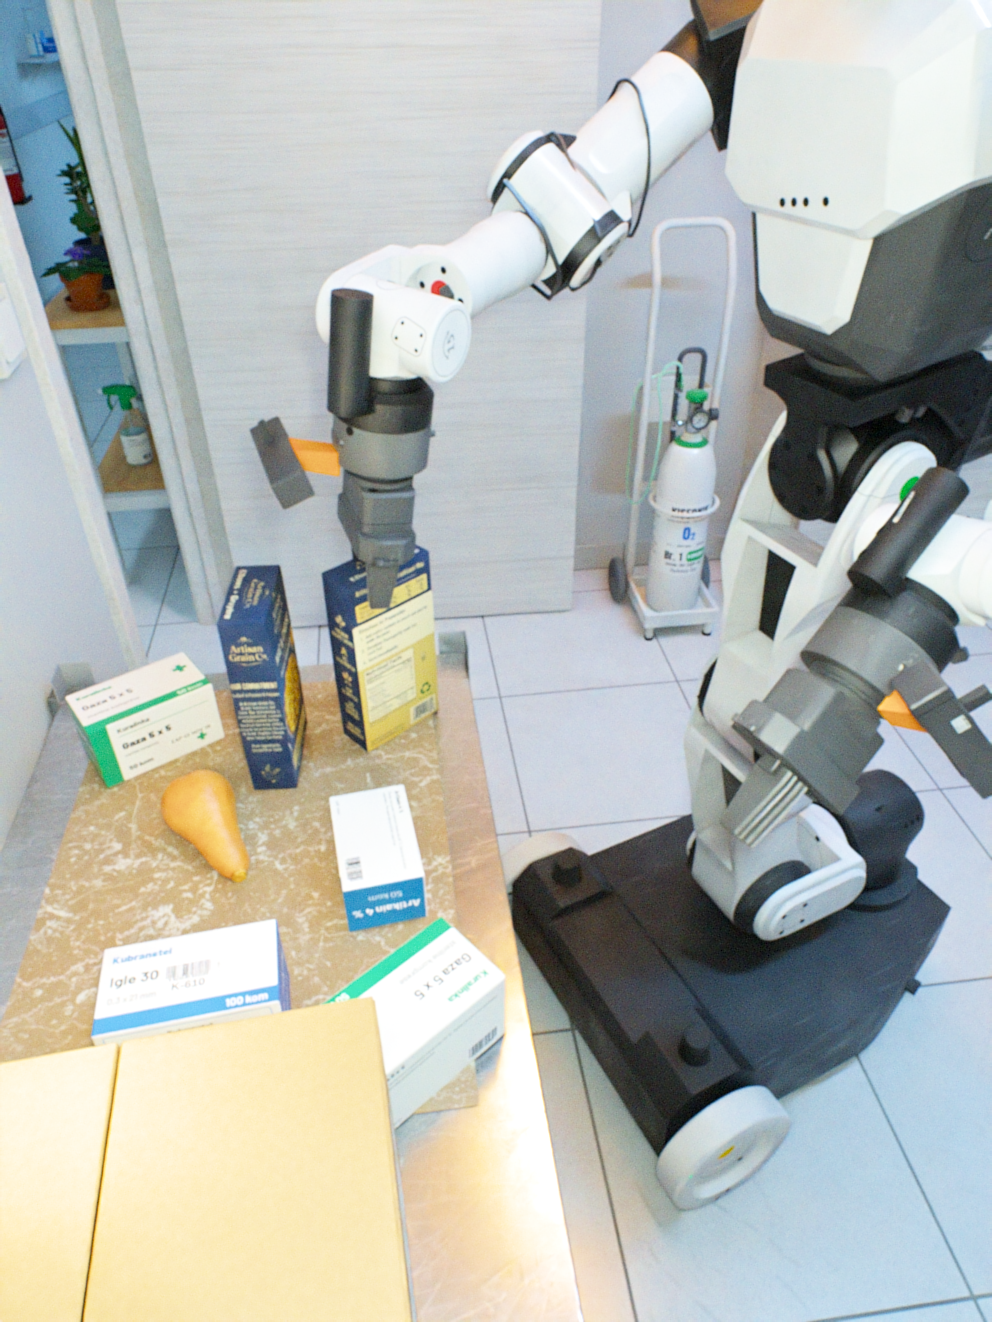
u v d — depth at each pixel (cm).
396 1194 44.1
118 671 135.5
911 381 90.7
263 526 230.0
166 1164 44.7
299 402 212.1
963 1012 154.6
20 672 100.9
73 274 221.3
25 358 110.2
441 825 90.0
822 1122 140.0
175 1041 49.9
